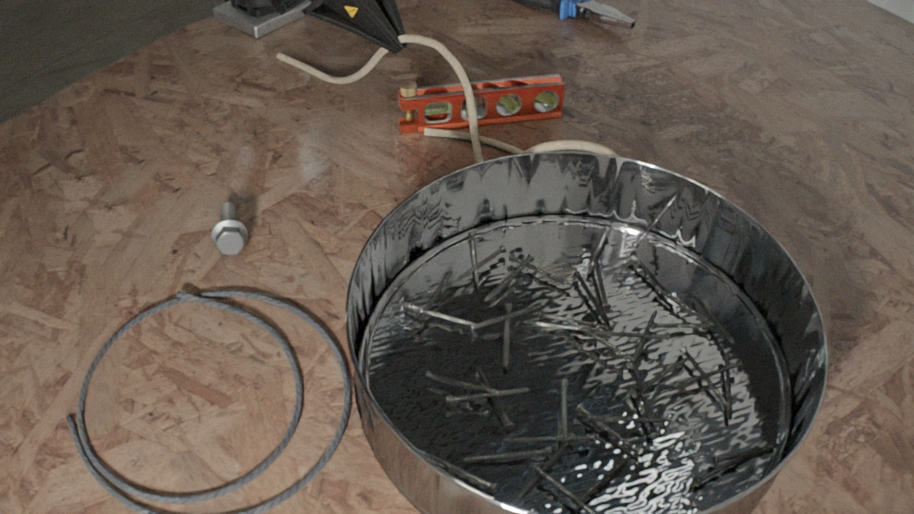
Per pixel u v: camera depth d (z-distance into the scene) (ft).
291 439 1.451
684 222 1.793
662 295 1.725
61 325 1.623
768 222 1.938
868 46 2.770
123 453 1.402
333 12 2.008
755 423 1.479
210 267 1.768
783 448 1.426
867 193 2.054
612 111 2.268
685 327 1.641
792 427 1.451
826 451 1.440
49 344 1.582
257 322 1.641
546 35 2.592
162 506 1.328
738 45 2.641
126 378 1.531
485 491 1.373
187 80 2.355
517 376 1.560
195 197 1.944
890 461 1.414
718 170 2.086
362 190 1.973
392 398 1.513
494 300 1.703
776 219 1.948
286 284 1.737
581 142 1.751
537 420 1.485
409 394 1.521
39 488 1.325
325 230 1.865
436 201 1.720
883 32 2.896
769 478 1.175
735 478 1.390
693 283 1.756
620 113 2.262
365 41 2.528
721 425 1.478
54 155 2.078
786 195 2.023
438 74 2.381
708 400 1.521
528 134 2.165
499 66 2.427
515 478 1.394
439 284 1.732
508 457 1.408
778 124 2.277
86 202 1.927
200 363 1.570
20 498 1.304
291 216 1.898
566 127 2.197
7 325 1.614
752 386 1.546
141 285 1.720
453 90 2.115
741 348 1.619
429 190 1.679
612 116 2.248
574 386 1.544
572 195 1.858
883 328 1.681
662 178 1.753
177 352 1.587
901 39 2.870
